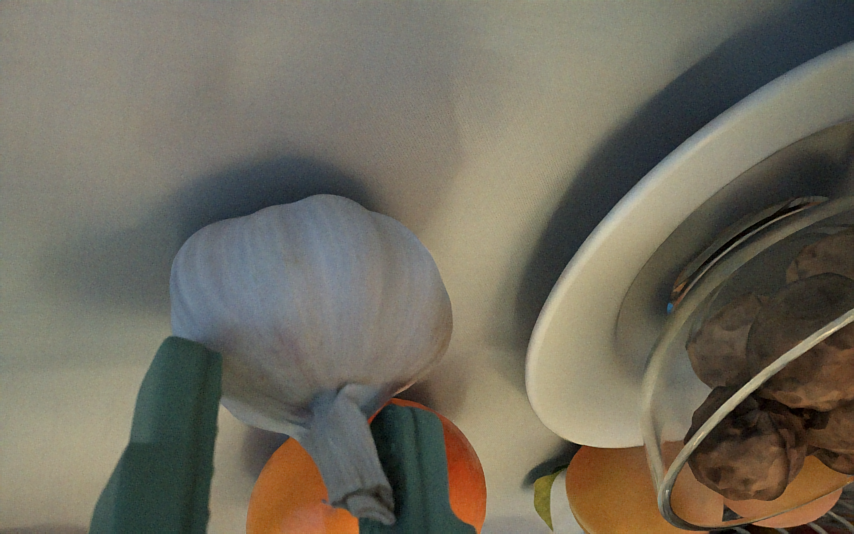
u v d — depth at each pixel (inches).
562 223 9.25
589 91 7.93
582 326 9.60
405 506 6.26
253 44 6.36
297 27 6.38
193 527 5.25
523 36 7.18
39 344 7.83
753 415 8.89
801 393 8.47
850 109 8.42
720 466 9.07
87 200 6.87
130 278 7.65
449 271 9.17
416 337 6.91
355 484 6.23
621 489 12.39
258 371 6.69
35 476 9.29
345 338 6.59
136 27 5.94
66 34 5.81
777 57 8.49
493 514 14.47
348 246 6.53
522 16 7.03
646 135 8.67
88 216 6.99
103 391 8.63
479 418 11.81
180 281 6.68
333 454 6.52
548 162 8.45
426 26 6.77
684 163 7.94
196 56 6.27
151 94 6.37
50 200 6.75
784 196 9.80
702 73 8.29
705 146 7.86
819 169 9.64
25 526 9.91
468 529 6.31
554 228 9.27
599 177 8.89
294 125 7.03
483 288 9.62
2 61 5.79
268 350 6.58
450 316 7.61
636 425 12.06
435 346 7.39
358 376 6.82
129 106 6.38
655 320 10.87
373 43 6.71
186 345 6.17
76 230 7.05
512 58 7.31
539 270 9.74
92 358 8.19
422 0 6.58
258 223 6.76
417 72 7.07
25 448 8.87
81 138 6.44
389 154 7.63
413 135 7.56
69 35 5.82
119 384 8.64
